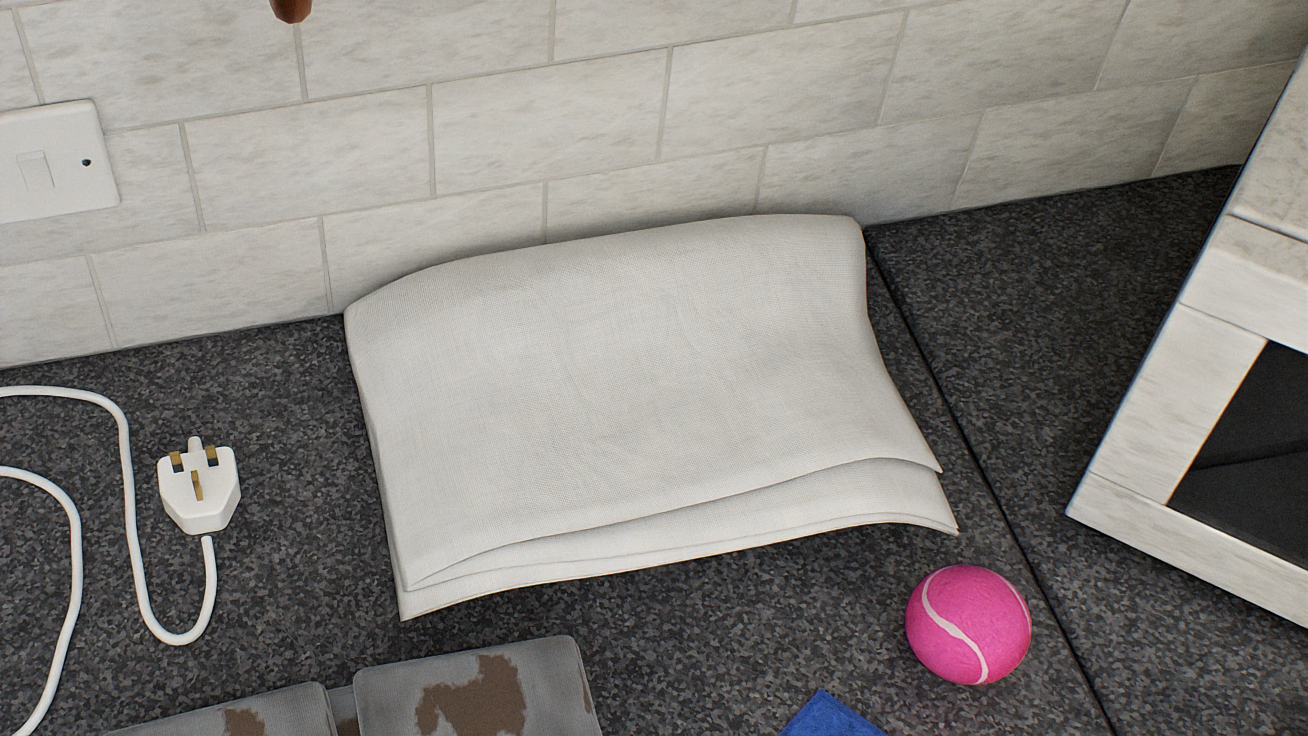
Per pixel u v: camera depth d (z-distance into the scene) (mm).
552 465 953
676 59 966
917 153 1075
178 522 984
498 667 853
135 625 948
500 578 912
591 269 1015
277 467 1017
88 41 875
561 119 988
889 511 929
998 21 992
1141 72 1053
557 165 1020
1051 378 1037
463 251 1068
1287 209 776
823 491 935
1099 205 1132
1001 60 1019
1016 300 1079
